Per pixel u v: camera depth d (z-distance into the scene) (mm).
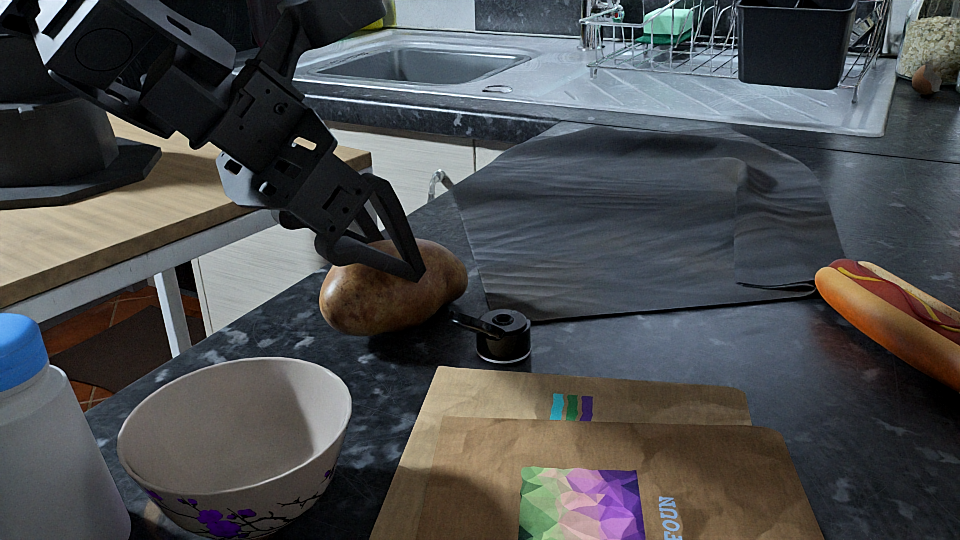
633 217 666
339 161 380
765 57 973
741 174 715
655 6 1435
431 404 426
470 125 1036
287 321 519
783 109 1029
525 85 1168
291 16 419
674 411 416
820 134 886
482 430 402
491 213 682
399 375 456
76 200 721
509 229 648
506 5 1572
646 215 669
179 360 477
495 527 340
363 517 352
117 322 2426
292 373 379
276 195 390
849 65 1255
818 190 715
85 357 2225
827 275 501
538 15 1548
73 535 311
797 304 523
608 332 495
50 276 586
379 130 1136
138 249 641
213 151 855
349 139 1169
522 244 620
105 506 325
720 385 439
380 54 1518
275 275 1368
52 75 373
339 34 415
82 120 747
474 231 646
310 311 531
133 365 2183
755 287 541
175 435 360
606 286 549
